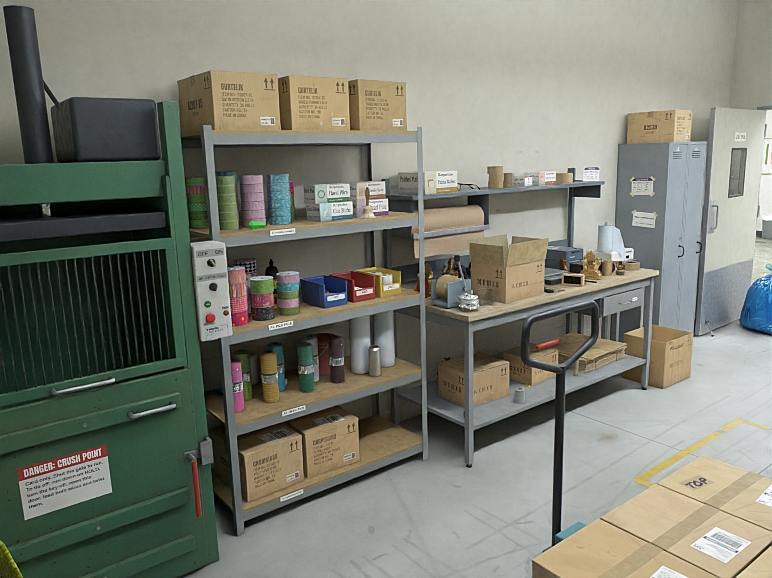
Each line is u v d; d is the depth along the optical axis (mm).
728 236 5952
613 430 3954
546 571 1735
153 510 2499
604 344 4593
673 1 5448
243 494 3051
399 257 3987
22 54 2265
